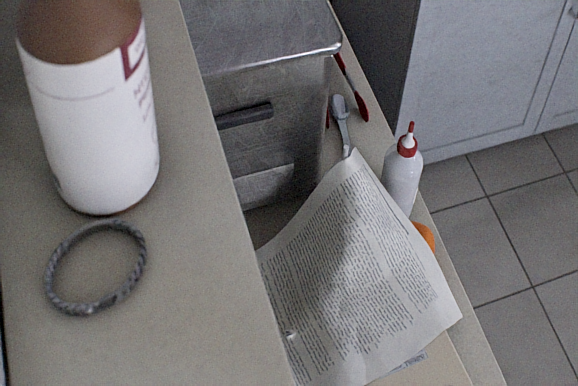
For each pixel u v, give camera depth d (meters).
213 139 0.636
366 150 1.168
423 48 1.852
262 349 0.529
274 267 1.022
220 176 0.614
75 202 0.573
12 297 0.540
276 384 0.514
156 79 0.672
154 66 0.681
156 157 0.593
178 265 0.564
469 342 0.988
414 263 0.977
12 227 0.575
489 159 2.368
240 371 0.518
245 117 0.919
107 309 0.540
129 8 0.487
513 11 1.877
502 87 2.088
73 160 0.534
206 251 0.572
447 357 0.907
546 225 2.232
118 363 0.516
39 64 0.472
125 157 0.546
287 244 1.026
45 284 0.536
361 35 2.158
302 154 1.025
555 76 2.128
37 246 0.566
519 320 2.043
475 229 2.211
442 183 2.303
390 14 1.921
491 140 2.244
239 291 0.554
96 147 0.525
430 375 0.893
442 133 2.145
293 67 0.903
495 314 2.051
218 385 0.511
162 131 0.638
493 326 2.029
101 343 0.524
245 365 0.521
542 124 2.280
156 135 0.591
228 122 0.914
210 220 0.589
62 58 0.466
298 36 0.892
